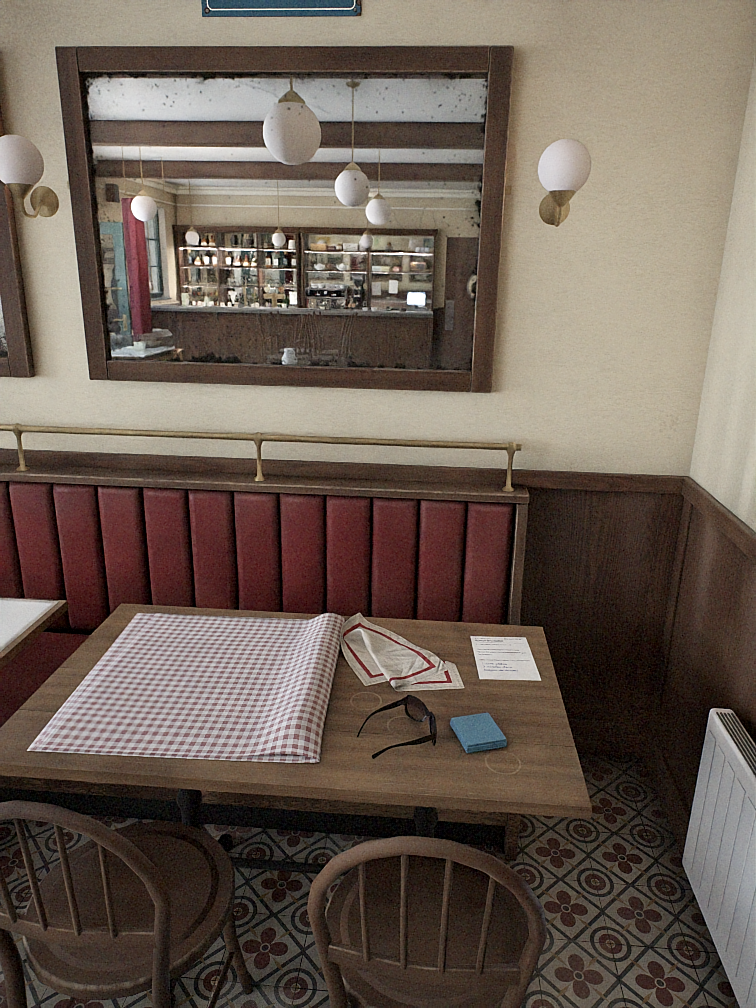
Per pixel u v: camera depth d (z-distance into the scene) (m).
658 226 2.086
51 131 2.142
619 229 2.096
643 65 1.967
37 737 1.466
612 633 2.486
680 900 2.018
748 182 1.942
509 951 1.347
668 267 2.117
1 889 1.181
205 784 1.365
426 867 1.533
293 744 1.426
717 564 2.039
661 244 2.099
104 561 2.447
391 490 2.260
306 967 1.802
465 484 2.326
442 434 2.323
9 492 2.398
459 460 2.345
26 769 1.389
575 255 2.128
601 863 2.139
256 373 2.273
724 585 1.984
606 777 2.506
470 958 1.332
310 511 2.306
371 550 2.355
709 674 2.063
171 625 1.926
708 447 2.145
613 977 1.793
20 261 2.259
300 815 2.218
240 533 2.352
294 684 1.620
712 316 2.148
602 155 2.042
